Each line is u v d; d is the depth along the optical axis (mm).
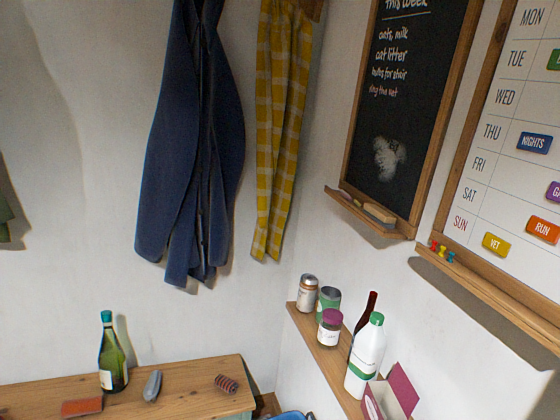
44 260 1033
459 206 683
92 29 873
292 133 1170
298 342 1511
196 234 1143
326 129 1192
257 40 994
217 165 1057
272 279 1521
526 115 555
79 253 1075
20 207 950
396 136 847
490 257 625
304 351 1454
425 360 800
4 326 1052
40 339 1122
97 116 953
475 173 646
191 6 870
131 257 1163
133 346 1307
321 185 1245
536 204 547
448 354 736
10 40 807
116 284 1175
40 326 1106
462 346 701
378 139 913
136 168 1058
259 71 1049
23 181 929
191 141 943
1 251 969
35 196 957
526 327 492
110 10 876
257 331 1606
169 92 914
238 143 1113
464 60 656
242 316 1522
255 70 1117
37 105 880
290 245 1494
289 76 1102
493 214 616
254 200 1313
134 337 1293
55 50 854
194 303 1366
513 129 576
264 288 1519
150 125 1029
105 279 1149
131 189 1075
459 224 685
